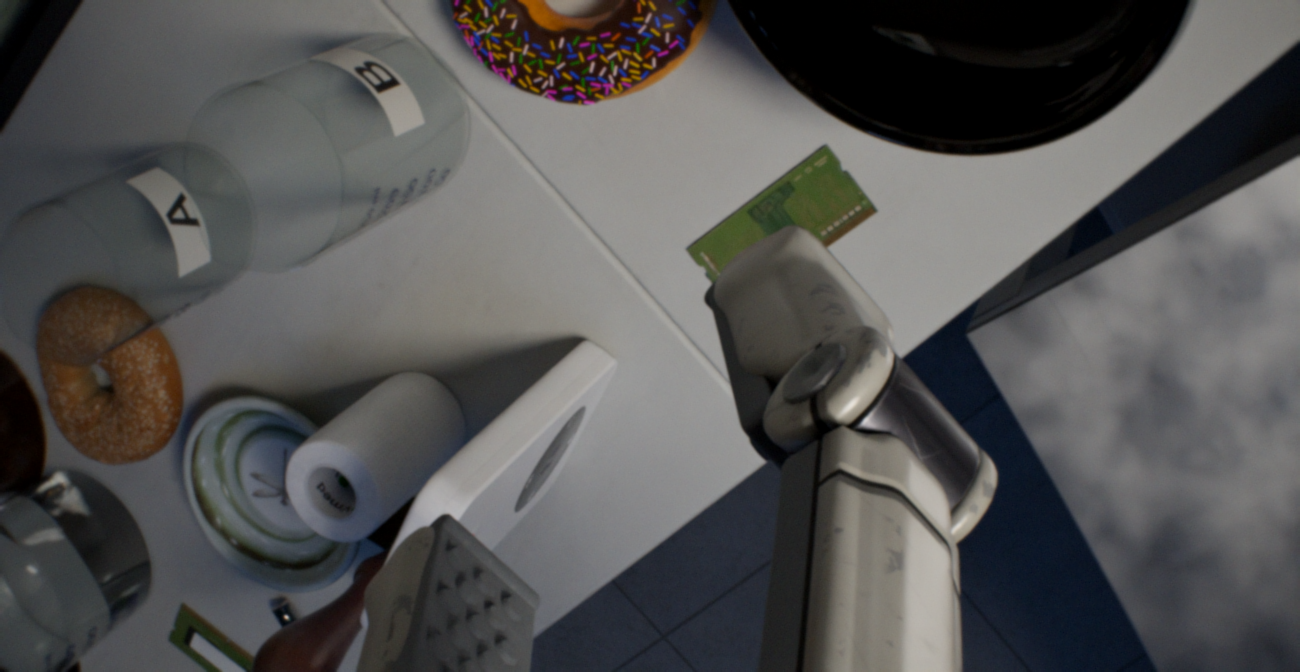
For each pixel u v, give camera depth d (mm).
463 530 165
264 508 685
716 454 595
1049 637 1418
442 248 604
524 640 161
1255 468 641
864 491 105
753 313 137
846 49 487
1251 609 668
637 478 613
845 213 534
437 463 614
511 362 613
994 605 1427
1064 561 1381
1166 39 390
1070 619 1402
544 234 585
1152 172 998
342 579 695
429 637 145
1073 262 666
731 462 594
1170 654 693
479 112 575
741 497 1485
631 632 1600
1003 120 429
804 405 115
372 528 577
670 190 558
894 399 113
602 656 1627
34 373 723
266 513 685
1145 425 655
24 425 719
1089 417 664
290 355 655
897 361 116
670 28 501
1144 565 681
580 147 564
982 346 671
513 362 613
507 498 539
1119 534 680
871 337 115
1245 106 953
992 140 425
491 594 161
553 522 637
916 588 99
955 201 519
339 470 571
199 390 683
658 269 573
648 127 551
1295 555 649
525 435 518
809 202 537
